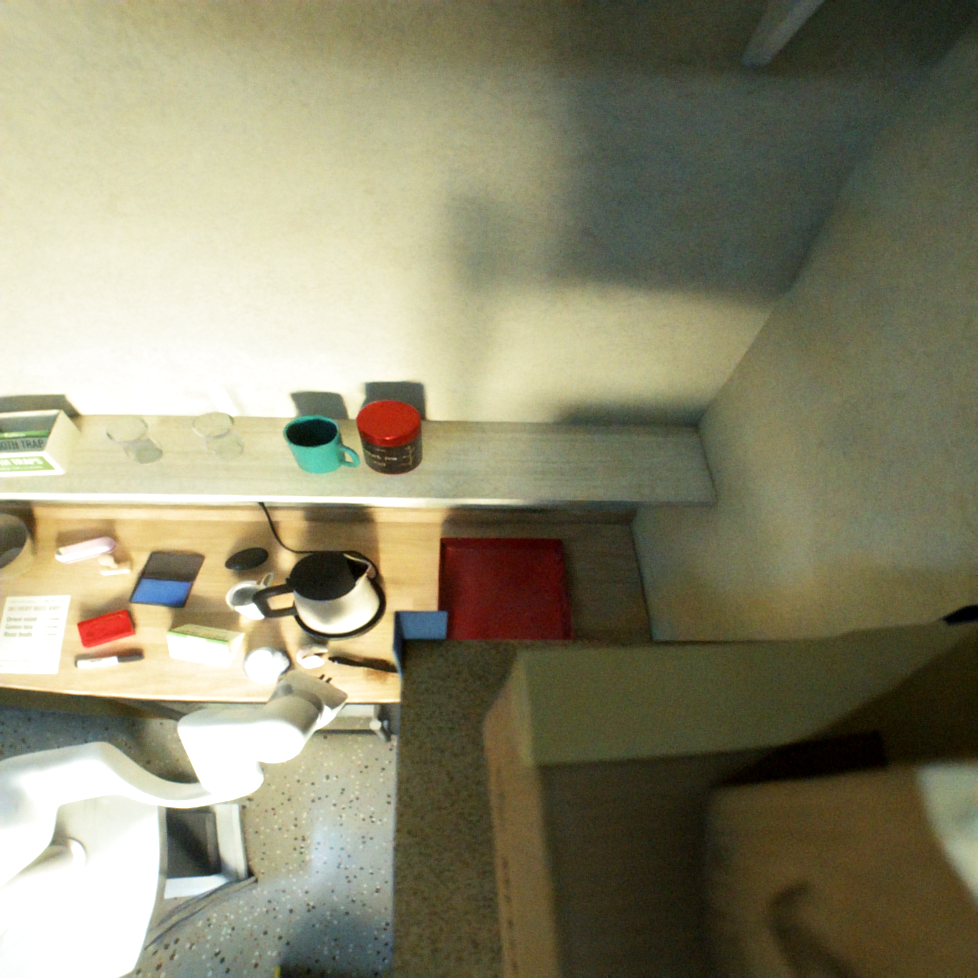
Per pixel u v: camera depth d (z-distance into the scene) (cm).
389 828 185.0
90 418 106.0
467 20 49.9
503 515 142.7
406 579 137.0
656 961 17.8
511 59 52.4
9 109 57.5
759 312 85.4
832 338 71.0
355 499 99.1
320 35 50.9
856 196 62.2
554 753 21.7
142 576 133.1
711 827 19.4
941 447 53.6
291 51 51.8
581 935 18.1
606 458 105.6
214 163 62.3
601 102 56.3
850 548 67.9
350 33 50.7
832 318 70.6
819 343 73.8
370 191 67.4
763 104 56.1
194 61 52.8
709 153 61.7
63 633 125.9
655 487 102.3
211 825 165.1
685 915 18.5
